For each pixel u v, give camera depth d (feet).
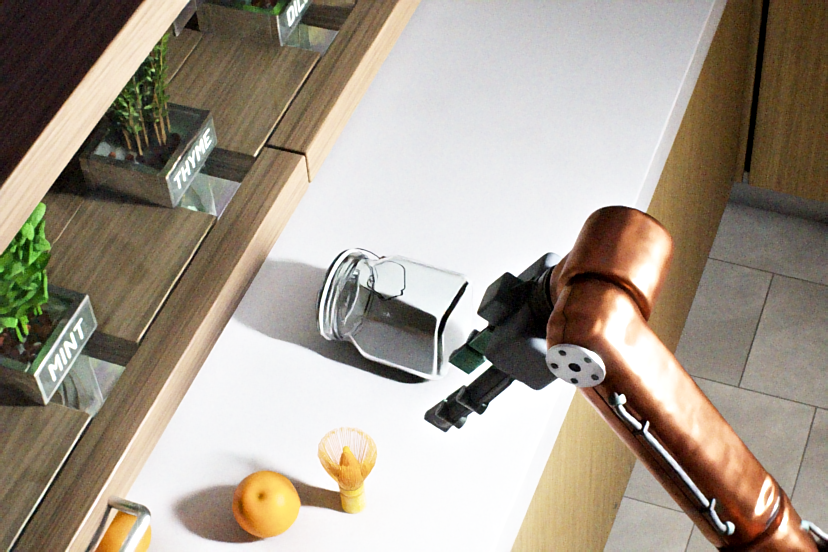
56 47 3.405
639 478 9.226
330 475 5.363
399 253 6.401
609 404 3.931
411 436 5.791
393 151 6.801
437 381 5.953
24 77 3.345
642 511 9.071
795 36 9.203
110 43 3.401
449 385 5.936
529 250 6.365
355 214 6.564
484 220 6.492
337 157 6.799
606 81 7.014
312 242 6.475
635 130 6.791
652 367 3.953
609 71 7.057
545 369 4.283
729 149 9.578
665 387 3.976
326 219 6.556
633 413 3.958
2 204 3.135
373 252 6.415
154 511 5.641
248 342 6.142
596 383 3.911
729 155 9.647
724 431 4.126
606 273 3.928
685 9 7.320
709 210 9.309
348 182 6.693
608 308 3.881
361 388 5.955
